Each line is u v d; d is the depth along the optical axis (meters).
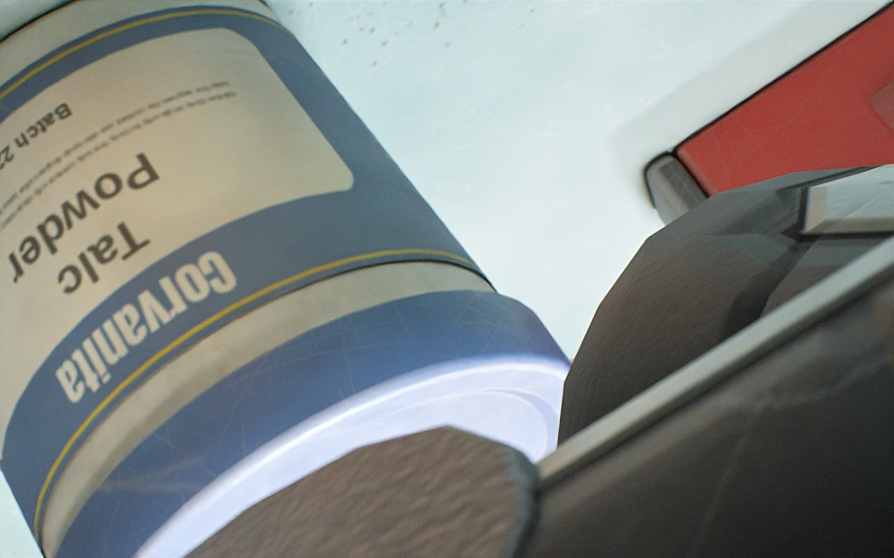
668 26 0.419
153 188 0.306
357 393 0.285
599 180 0.455
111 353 0.299
